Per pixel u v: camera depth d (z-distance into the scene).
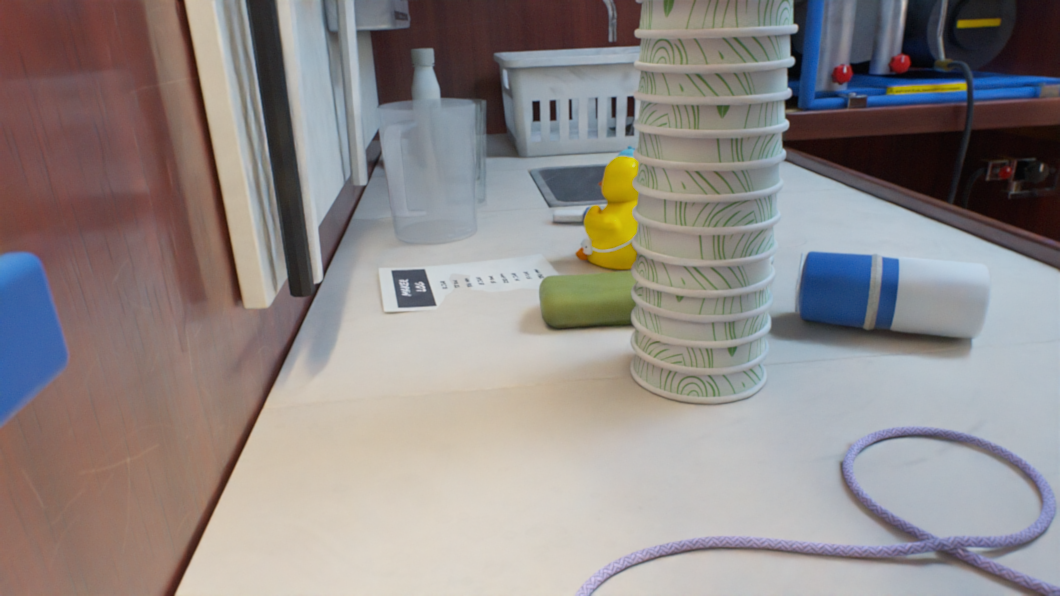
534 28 1.346
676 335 0.395
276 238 0.425
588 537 0.303
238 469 0.360
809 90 1.058
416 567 0.290
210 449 0.338
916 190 1.544
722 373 0.394
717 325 0.387
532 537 0.304
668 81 0.354
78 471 0.225
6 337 0.108
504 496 0.331
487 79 1.369
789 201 0.821
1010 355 0.444
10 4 0.208
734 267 0.377
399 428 0.390
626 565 0.283
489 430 0.385
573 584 0.278
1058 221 1.235
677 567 0.285
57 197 0.224
